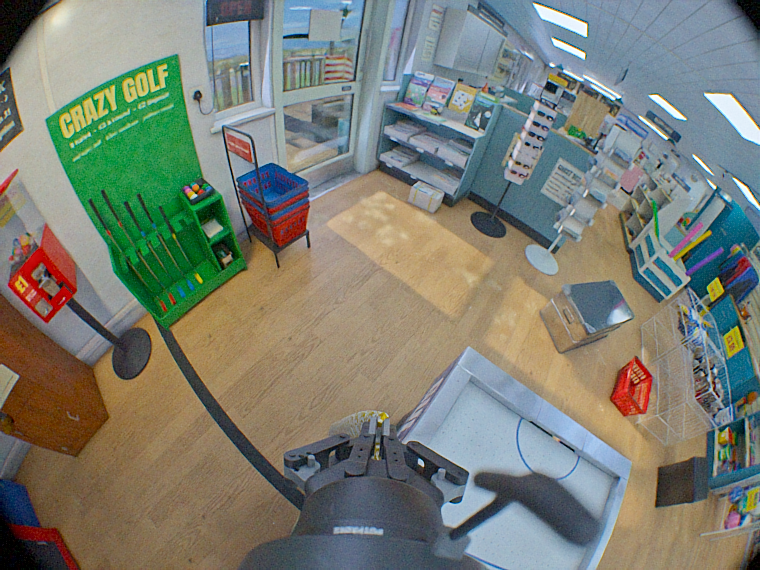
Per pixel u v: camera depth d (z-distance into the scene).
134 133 0.691
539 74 5.767
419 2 1.426
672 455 1.143
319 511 0.079
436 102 2.042
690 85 0.718
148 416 0.946
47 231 0.423
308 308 1.569
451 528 0.057
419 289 1.800
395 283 1.797
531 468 0.523
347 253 1.893
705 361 0.941
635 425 1.340
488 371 0.644
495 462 0.530
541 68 5.541
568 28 1.459
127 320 1.162
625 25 0.700
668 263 2.043
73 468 0.505
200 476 0.866
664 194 2.300
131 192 0.851
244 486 0.907
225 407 1.118
